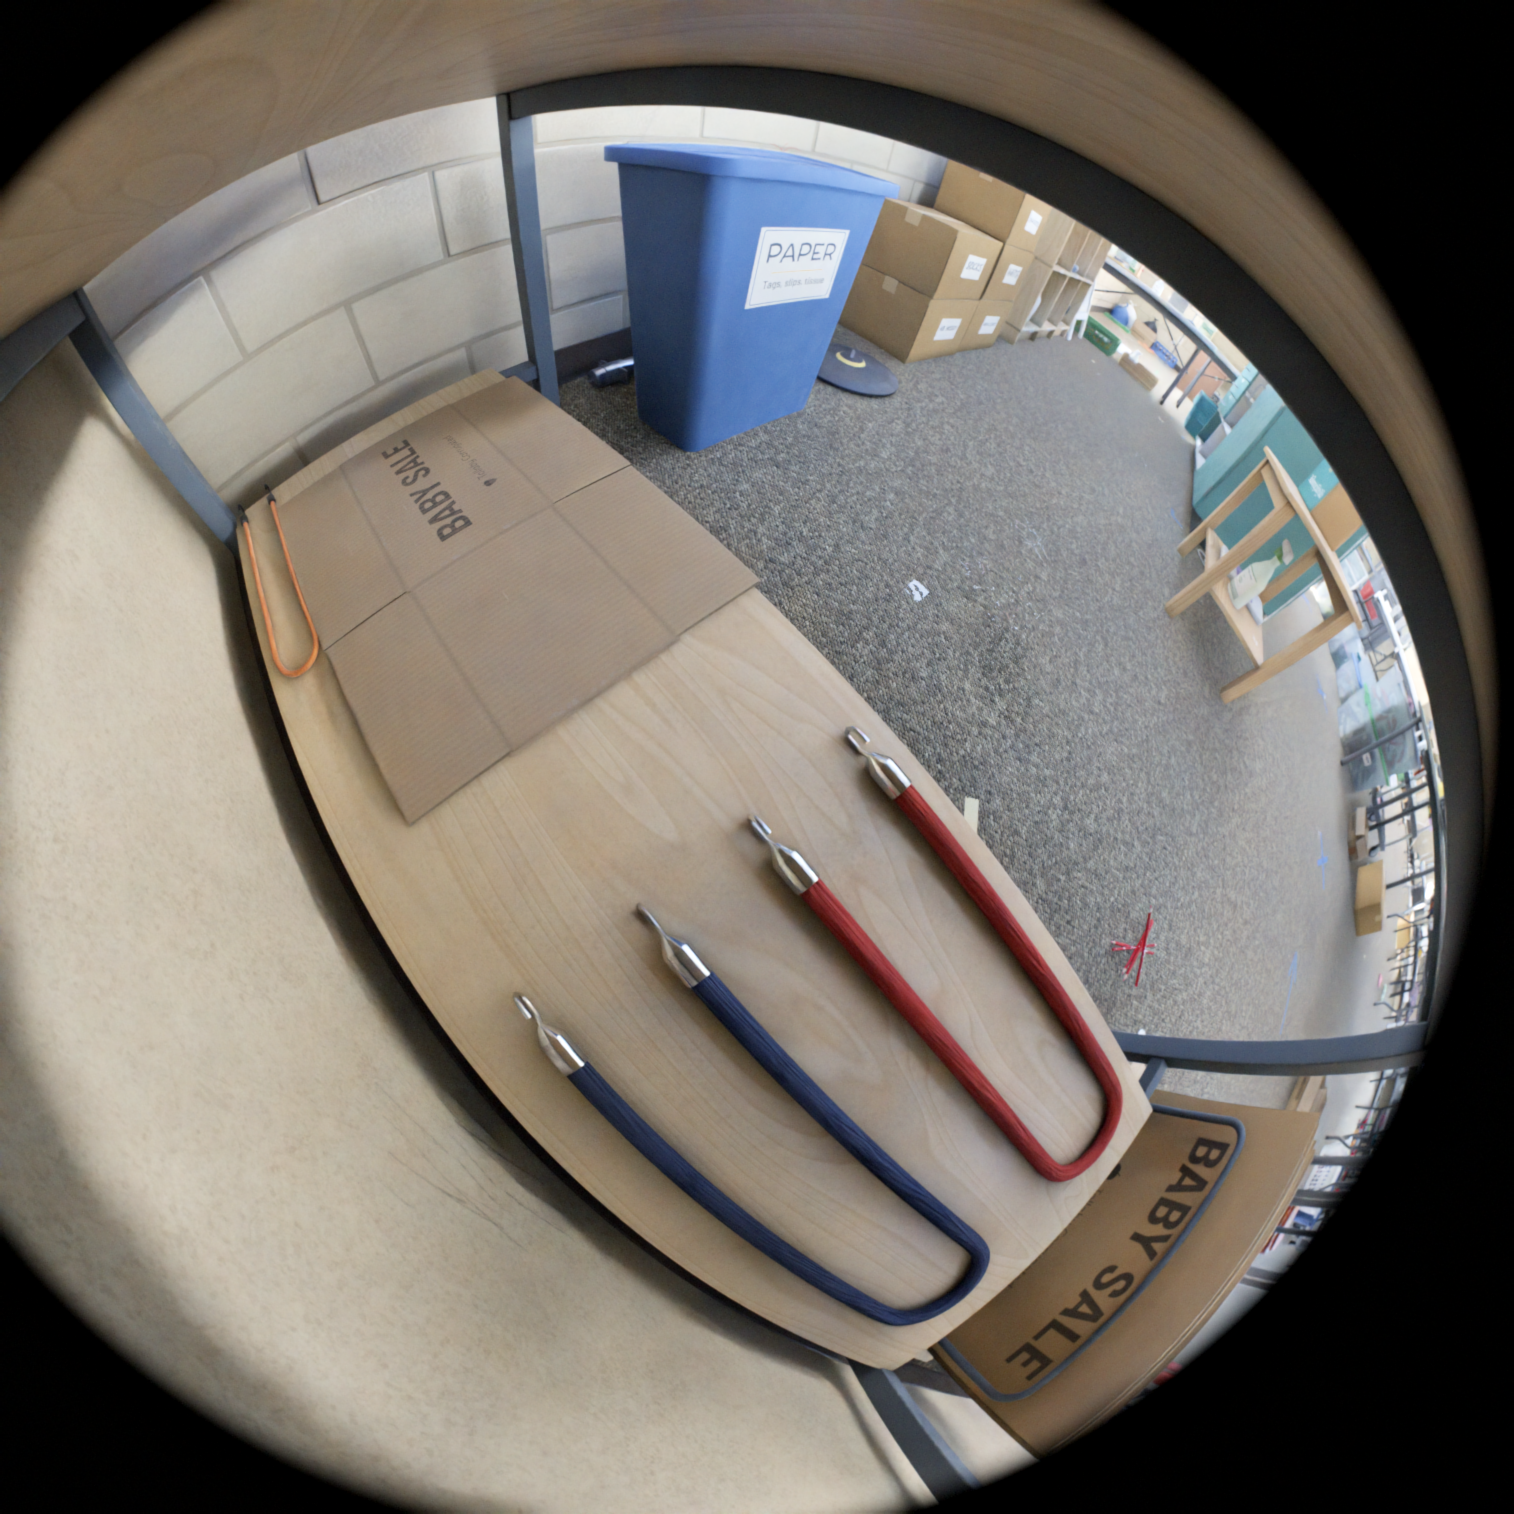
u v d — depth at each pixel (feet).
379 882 1.371
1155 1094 1.190
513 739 1.546
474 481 1.978
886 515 2.909
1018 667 2.526
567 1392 0.289
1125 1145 0.896
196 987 0.633
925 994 1.291
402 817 1.456
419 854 1.416
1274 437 1.662
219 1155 0.365
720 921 1.385
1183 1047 1.024
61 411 0.582
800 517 2.842
